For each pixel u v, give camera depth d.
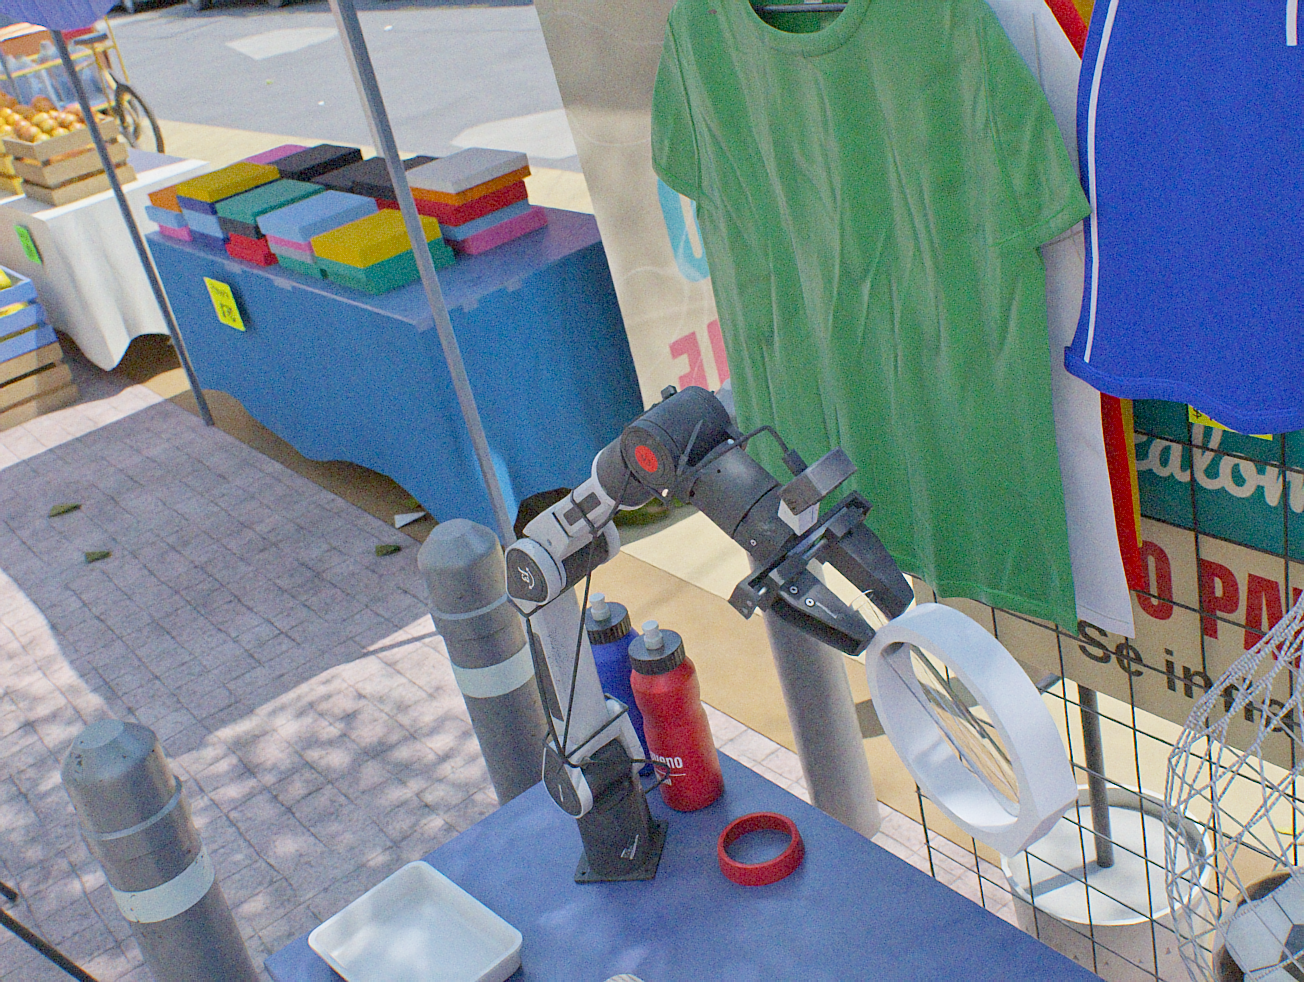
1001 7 1.222
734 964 1.394
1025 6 1.204
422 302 3.595
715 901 1.476
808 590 1.068
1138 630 1.634
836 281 1.469
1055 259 1.299
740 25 1.413
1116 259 1.189
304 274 4.077
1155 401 1.470
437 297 3.308
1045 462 1.351
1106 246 1.193
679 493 1.125
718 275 1.638
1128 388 1.238
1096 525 1.405
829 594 1.071
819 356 1.558
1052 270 1.307
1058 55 1.200
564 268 3.692
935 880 1.435
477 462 3.646
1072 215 1.193
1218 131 1.073
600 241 3.739
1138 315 1.200
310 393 4.329
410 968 1.482
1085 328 1.267
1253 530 1.443
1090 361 1.273
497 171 3.857
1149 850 2.123
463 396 3.413
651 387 3.701
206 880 1.854
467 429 3.611
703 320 3.768
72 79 4.833
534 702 2.145
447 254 3.830
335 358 4.011
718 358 3.824
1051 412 1.321
